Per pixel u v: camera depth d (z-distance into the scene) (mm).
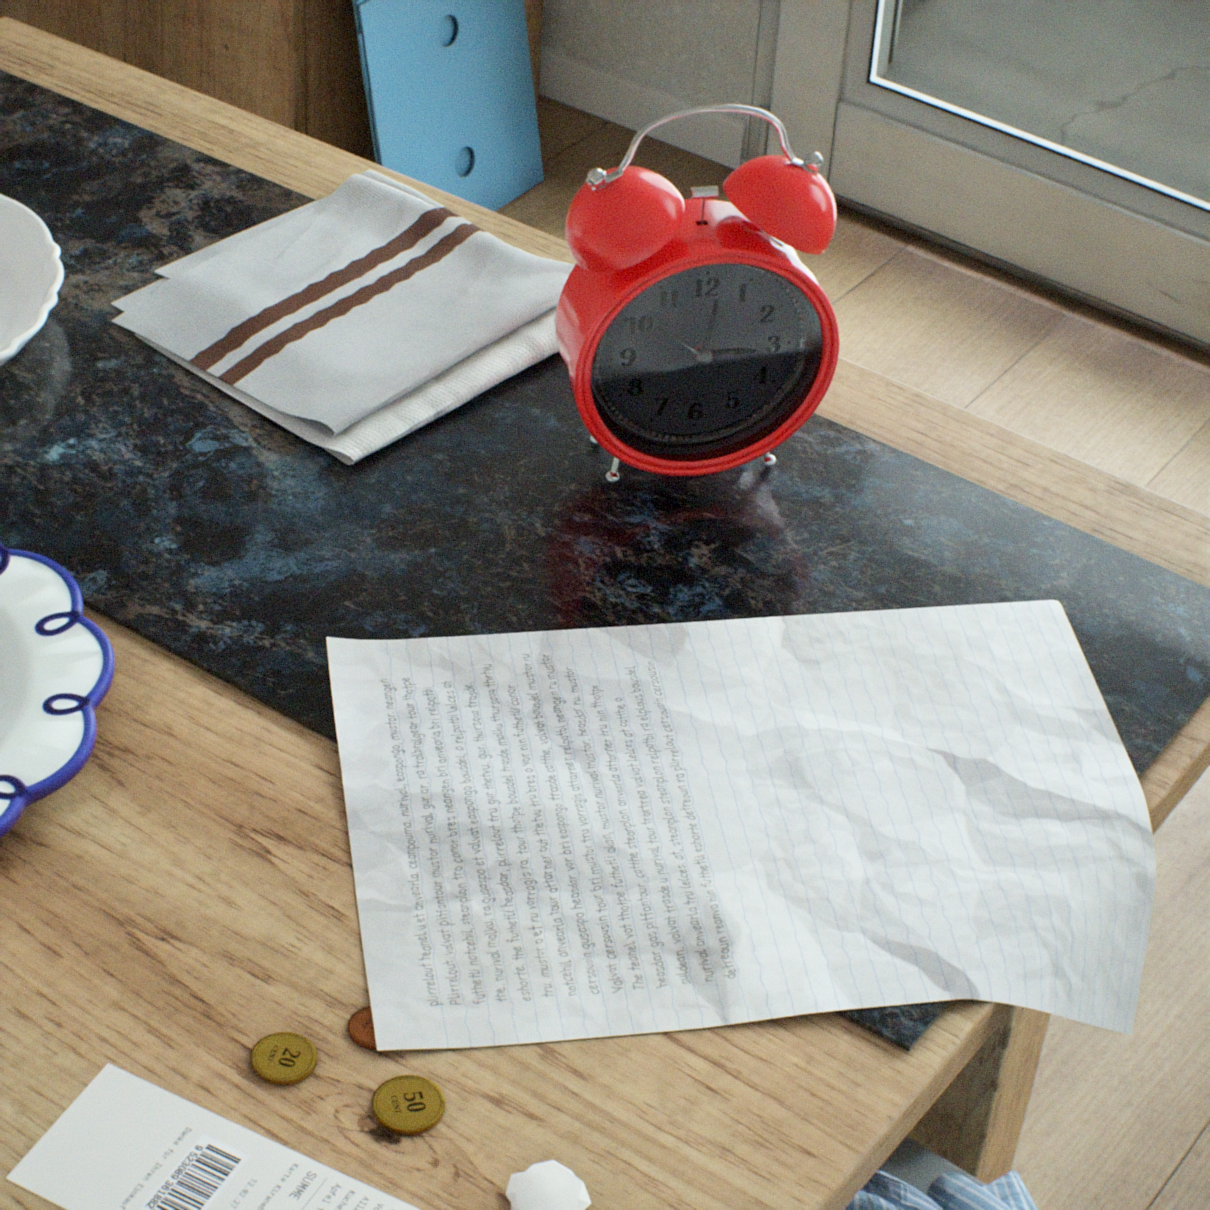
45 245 1210
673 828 968
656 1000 907
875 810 980
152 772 983
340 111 2633
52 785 949
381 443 1132
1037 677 1043
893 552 1101
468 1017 897
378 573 1075
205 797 974
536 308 1204
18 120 1350
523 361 1181
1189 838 2066
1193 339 2602
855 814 978
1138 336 2620
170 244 1261
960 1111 1249
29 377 1171
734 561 1091
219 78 2611
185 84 2646
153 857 949
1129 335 2621
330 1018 894
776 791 986
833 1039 897
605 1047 890
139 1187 834
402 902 937
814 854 961
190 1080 870
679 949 923
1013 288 2676
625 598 1069
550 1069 882
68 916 924
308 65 2556
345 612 1055
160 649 1037
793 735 1010
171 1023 889
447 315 1205
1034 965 930
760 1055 891
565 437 1152
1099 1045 1895
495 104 2687
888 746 1007
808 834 969
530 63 2715
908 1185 1129
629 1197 842
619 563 1087
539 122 2894
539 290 1210
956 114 2649
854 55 2664
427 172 2629
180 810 968
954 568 1094
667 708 1019
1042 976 931
